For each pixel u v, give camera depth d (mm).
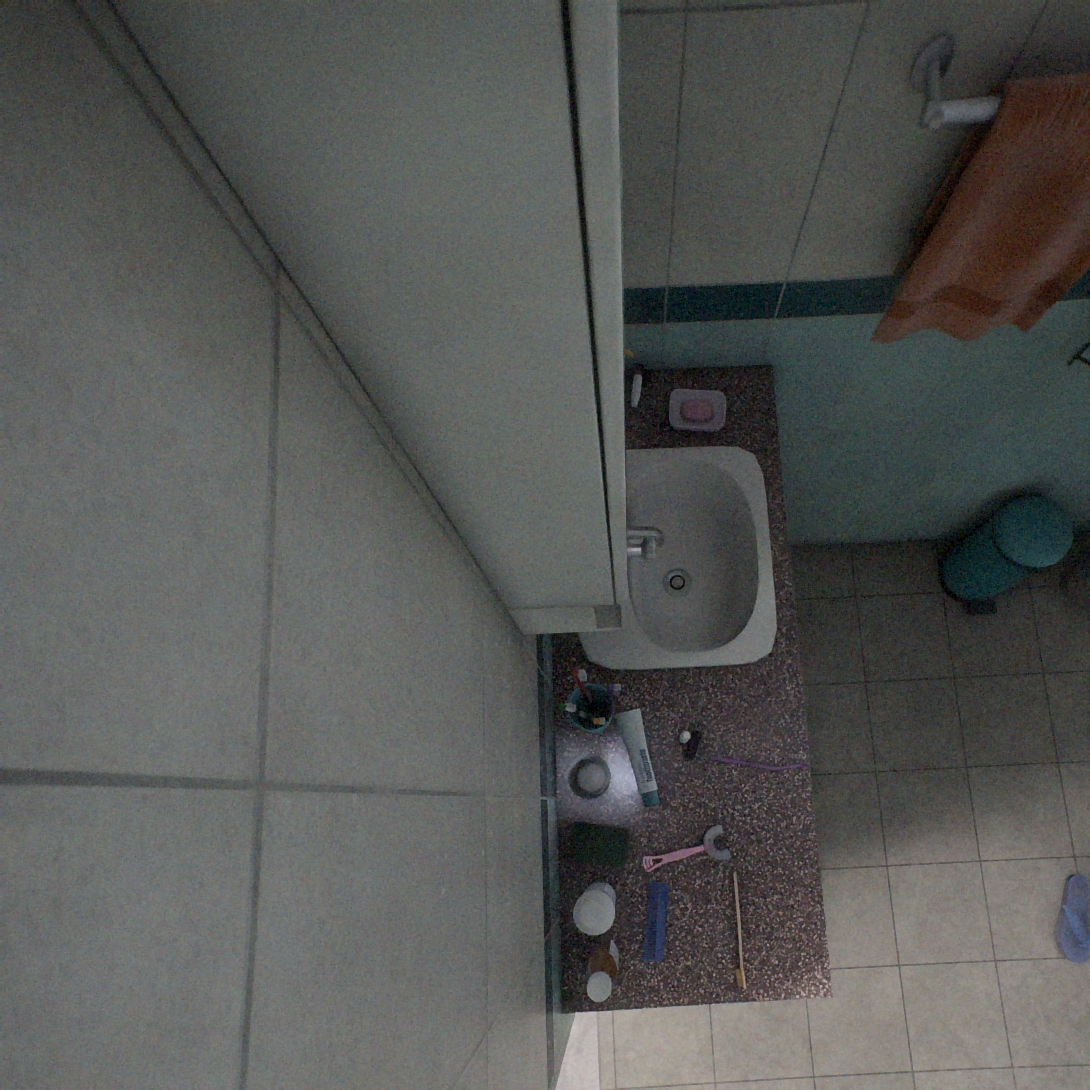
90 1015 135
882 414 1252
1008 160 697
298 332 237
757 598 1007
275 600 209
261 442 207
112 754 142
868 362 1100
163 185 173
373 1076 268
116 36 164
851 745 1788
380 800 287
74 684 134
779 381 1133
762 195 791
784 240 853
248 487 198
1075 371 1168
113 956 140
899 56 666
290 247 221
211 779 174
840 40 648
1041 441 1393
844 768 1777
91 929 135
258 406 207
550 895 839
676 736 978
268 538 207
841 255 883
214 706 176
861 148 747
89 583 139
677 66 657
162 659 158
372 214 210
